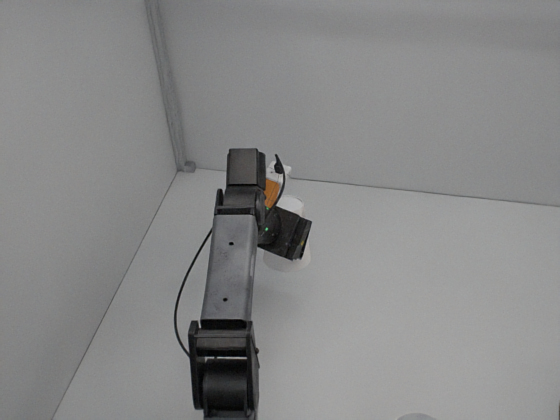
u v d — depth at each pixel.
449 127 1.591
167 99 1.705
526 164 1.604
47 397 1.341
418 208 1.682
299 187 1.761
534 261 1.546
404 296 1.506
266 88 1.640
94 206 1.436
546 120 1.525
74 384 1.415
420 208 1.681
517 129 1.555
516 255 1.561
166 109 1.719
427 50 1.490
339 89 1.597
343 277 1.554
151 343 1.470
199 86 1.680
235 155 1.205
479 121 1.564
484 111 1.546
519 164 1.608
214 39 1.592
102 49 1.399
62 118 1.287
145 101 1.610
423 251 1.588
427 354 1.404
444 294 1.502
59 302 1.346
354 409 1.333
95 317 1.491
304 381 1.382
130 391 1.395
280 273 1.574
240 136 1.743
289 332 1.464
